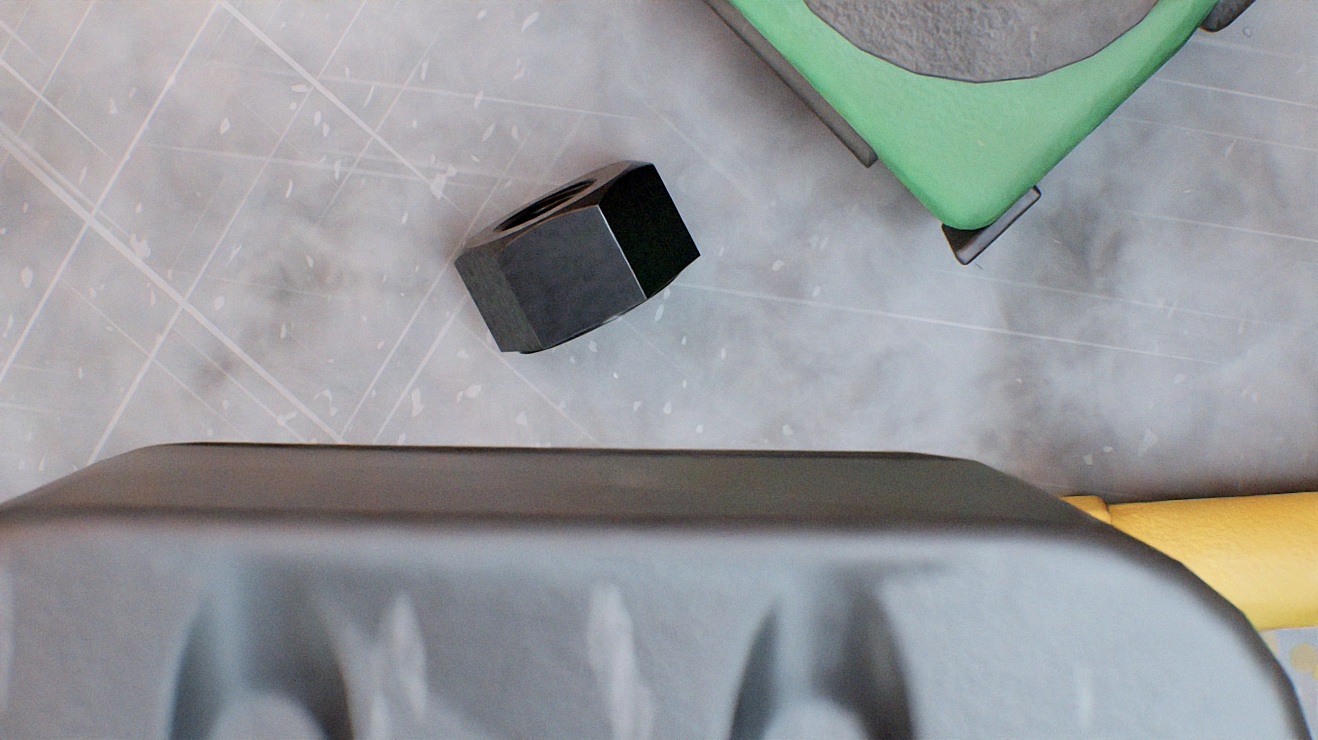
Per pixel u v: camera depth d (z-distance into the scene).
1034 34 0.294
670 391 0.346
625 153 0.338
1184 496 0.347
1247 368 0.343
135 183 0.341
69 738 0.068
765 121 0.337
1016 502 0.076
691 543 0.068
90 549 0.068
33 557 0.068
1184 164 0.336
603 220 0.314
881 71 0.297
